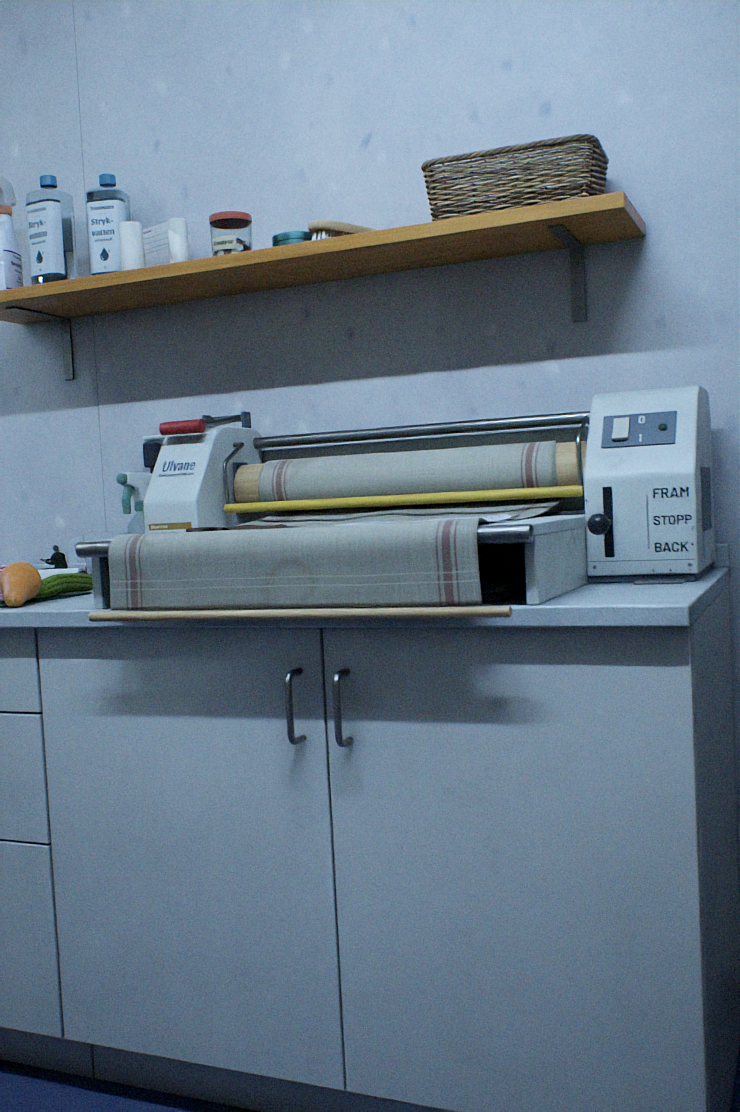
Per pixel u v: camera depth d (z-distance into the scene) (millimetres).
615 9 1848
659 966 1343
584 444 1748
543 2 1895
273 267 1943
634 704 1333
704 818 1377
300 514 1982
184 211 2207
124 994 1673
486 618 1373
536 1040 1414
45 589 1839
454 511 1821
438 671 1432
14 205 2262
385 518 1793
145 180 2239
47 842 1713
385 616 1381
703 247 1819
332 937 1522
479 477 1796
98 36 2259
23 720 1714
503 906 1419
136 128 2239
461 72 1961
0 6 2353
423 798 1453
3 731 1732
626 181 1860
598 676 1348
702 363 1832
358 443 2036
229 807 1575
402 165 2017
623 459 1611
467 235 1780
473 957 1440
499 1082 1438
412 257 1920
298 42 2083
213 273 1968
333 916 1520
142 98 2228
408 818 1464
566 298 1915
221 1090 1699
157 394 2263
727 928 1636
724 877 1612
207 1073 1707
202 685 1578
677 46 1813
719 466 1833
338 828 1507
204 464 1926
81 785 1678
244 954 1582
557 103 1897
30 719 1709
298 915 1542
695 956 1325
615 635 1336
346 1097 1611
